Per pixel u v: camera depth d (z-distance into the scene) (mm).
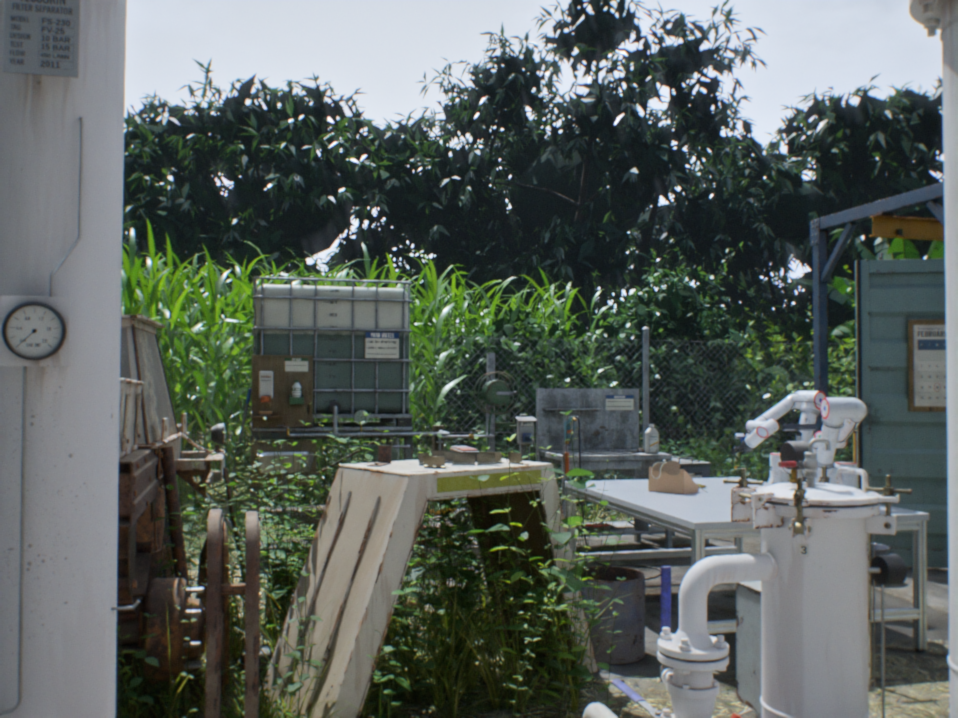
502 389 7272
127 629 3307
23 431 1515
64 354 1516
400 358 6775
